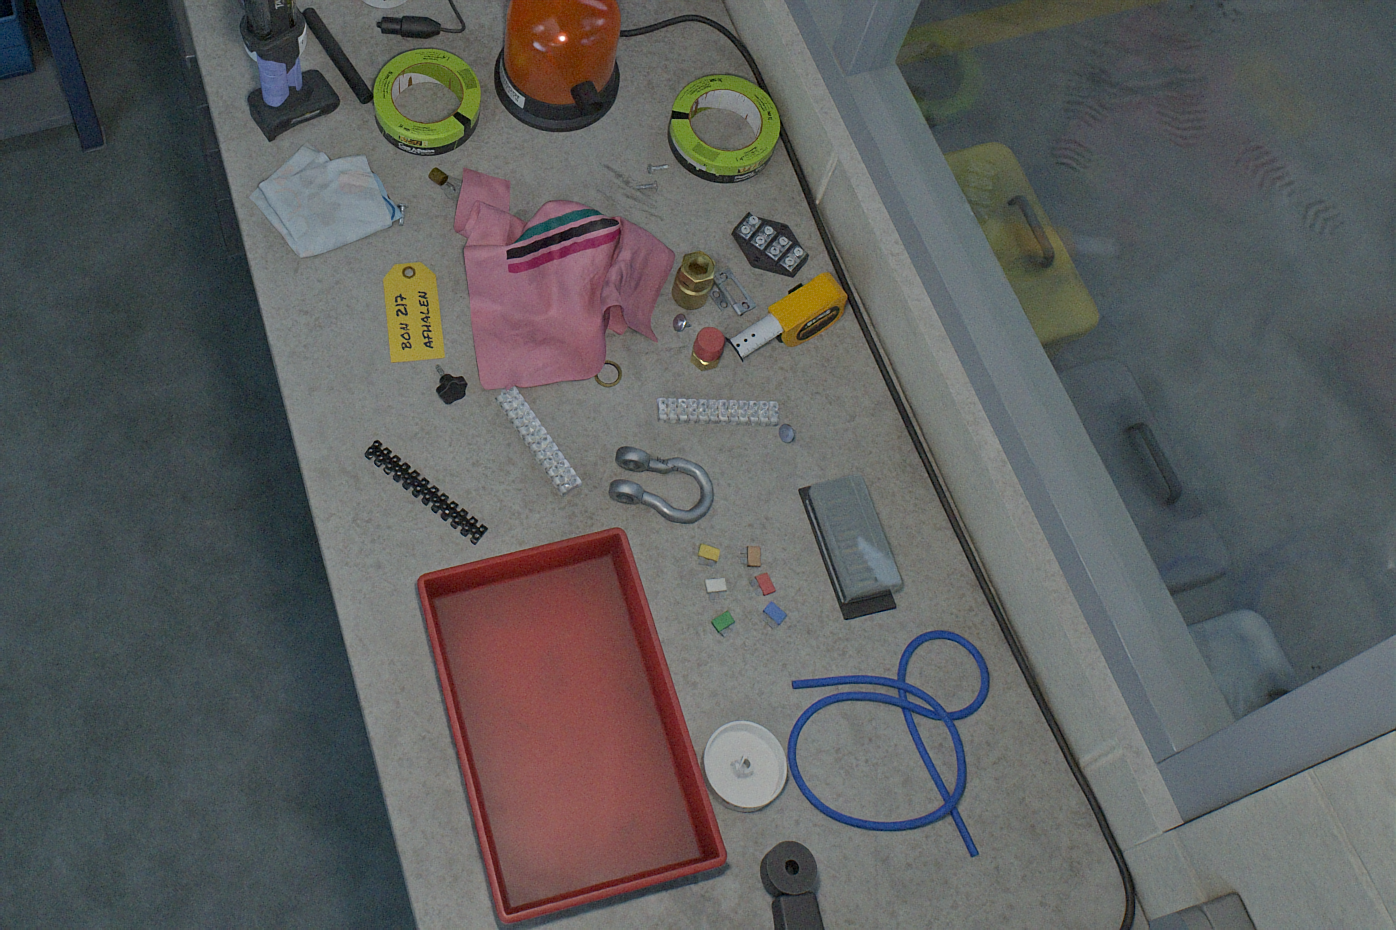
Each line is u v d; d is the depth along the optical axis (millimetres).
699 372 1706
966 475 1600
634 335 1727
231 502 2602
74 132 2961
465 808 1481
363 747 2408
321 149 1845
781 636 1564
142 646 2483
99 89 3010
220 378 2713
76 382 2708
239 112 1870
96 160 2931
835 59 1732
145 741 2411
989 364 1551
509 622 1566
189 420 2674
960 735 1517
